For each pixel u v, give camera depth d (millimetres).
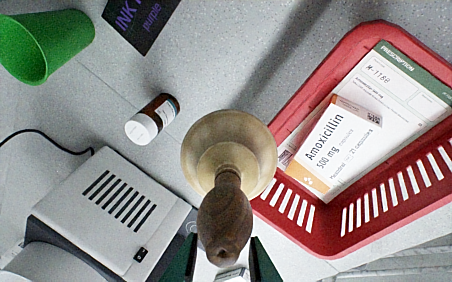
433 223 414
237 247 117
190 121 473
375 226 366
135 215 509
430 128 343
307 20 334
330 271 543
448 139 333
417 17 296
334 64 274
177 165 539
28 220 443
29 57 416
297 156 399
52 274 427
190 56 411
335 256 407
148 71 450
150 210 527
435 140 348
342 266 525
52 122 605
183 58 417
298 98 304
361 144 357
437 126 342
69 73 513
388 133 364
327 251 415
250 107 420
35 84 393
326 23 329
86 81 508
